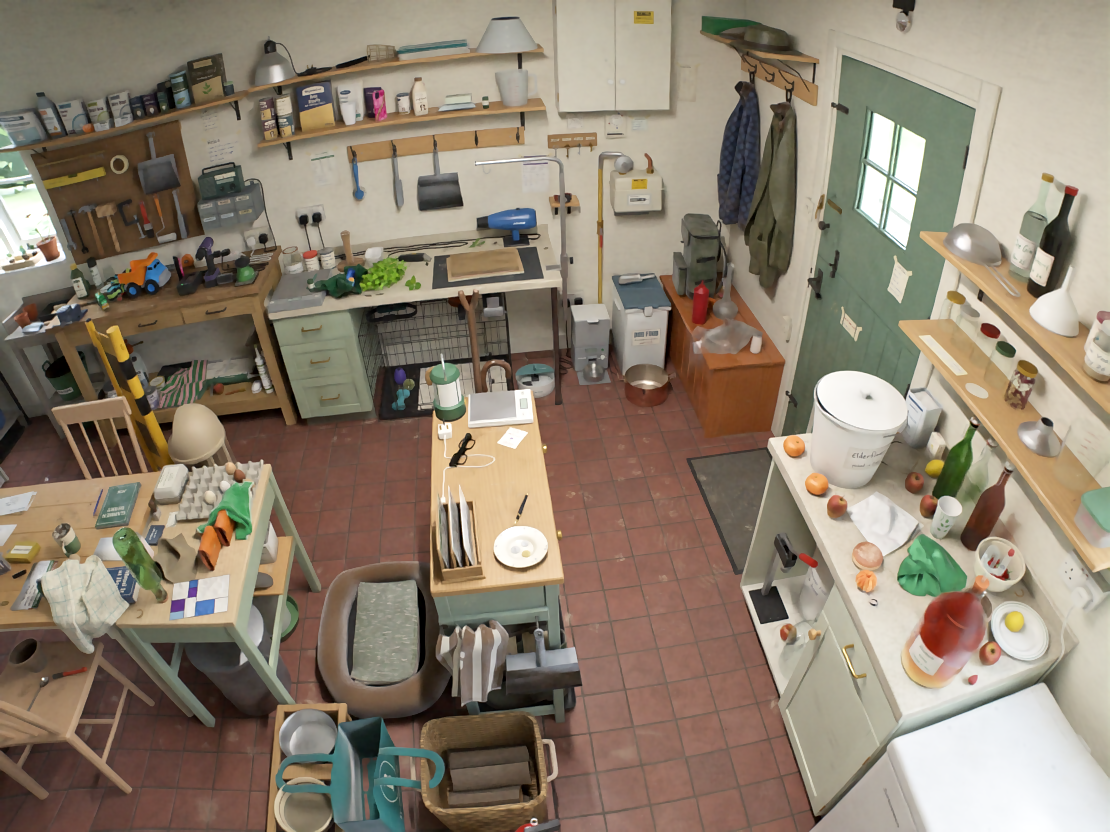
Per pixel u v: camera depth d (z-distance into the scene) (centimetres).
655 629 257.0
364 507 310.8
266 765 207.4
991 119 144.5
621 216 362.8
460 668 175.2
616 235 369.9
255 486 215.9
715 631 255.0
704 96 322.4
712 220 350.1
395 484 322.7
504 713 198.5
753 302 356.9
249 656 187.5
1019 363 145.8
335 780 180.5
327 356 326.8
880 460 182.8
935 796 118.5
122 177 291.5
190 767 202.8
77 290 307.7
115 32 247.2
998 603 152.0
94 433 358.1
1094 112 113.9
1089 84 113.9
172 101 272.9
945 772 122.6
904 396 218.8
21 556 183.3
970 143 157.9
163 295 302.8
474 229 355.8
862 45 197.4
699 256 346.1
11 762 175.9
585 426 354.2
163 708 220.9
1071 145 121.3
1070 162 122.6
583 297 388.3
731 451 336.9
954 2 147.1
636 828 193.9
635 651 249.6
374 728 201.0
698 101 324.0
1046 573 148.0
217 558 192.1
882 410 175.3
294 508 309.9
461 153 326.9
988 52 140.0
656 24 279.7
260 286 304.2
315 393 339.7
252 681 209.7
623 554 287.3
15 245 318.5
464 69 298.1
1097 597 124.9
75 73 254.5
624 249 376.2
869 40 194.8
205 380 358.3
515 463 203.6
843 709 165.9
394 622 248.7
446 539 175.4
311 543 292.8
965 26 145.6
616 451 338.6
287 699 207.5
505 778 191.9
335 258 345.9
